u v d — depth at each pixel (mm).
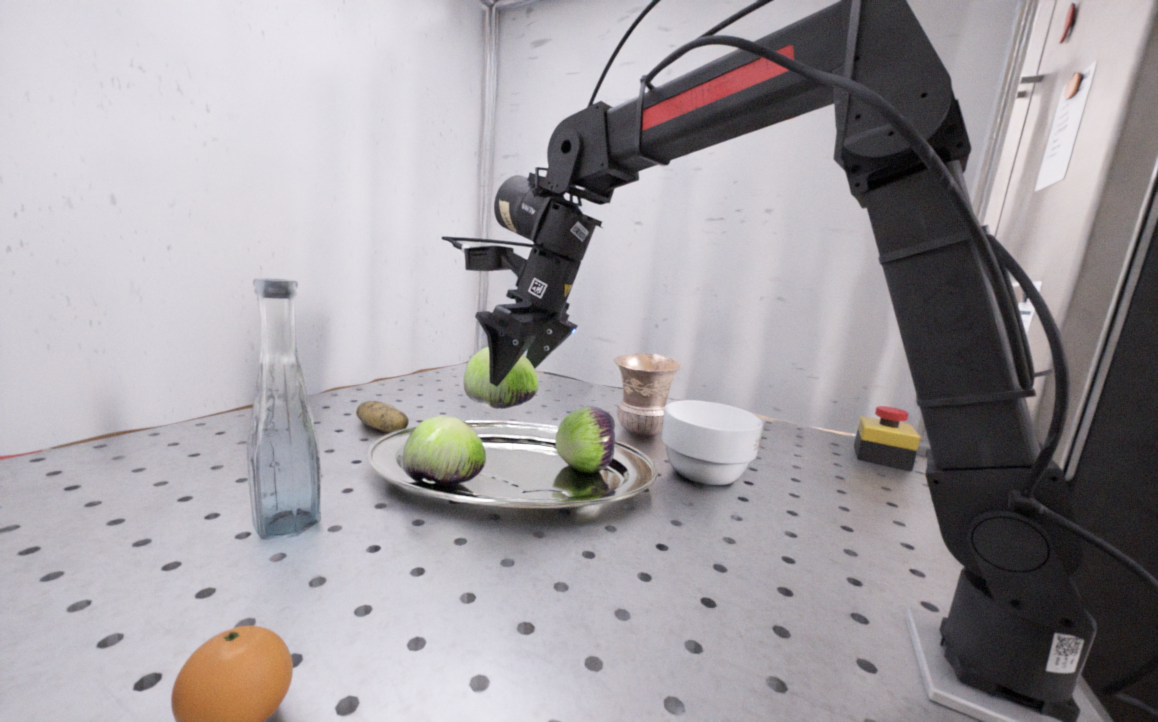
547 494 505
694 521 474
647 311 972
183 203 600
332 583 345
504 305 443
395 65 851
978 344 268
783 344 841
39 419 516
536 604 339
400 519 436
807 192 792
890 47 267
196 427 617
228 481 482
